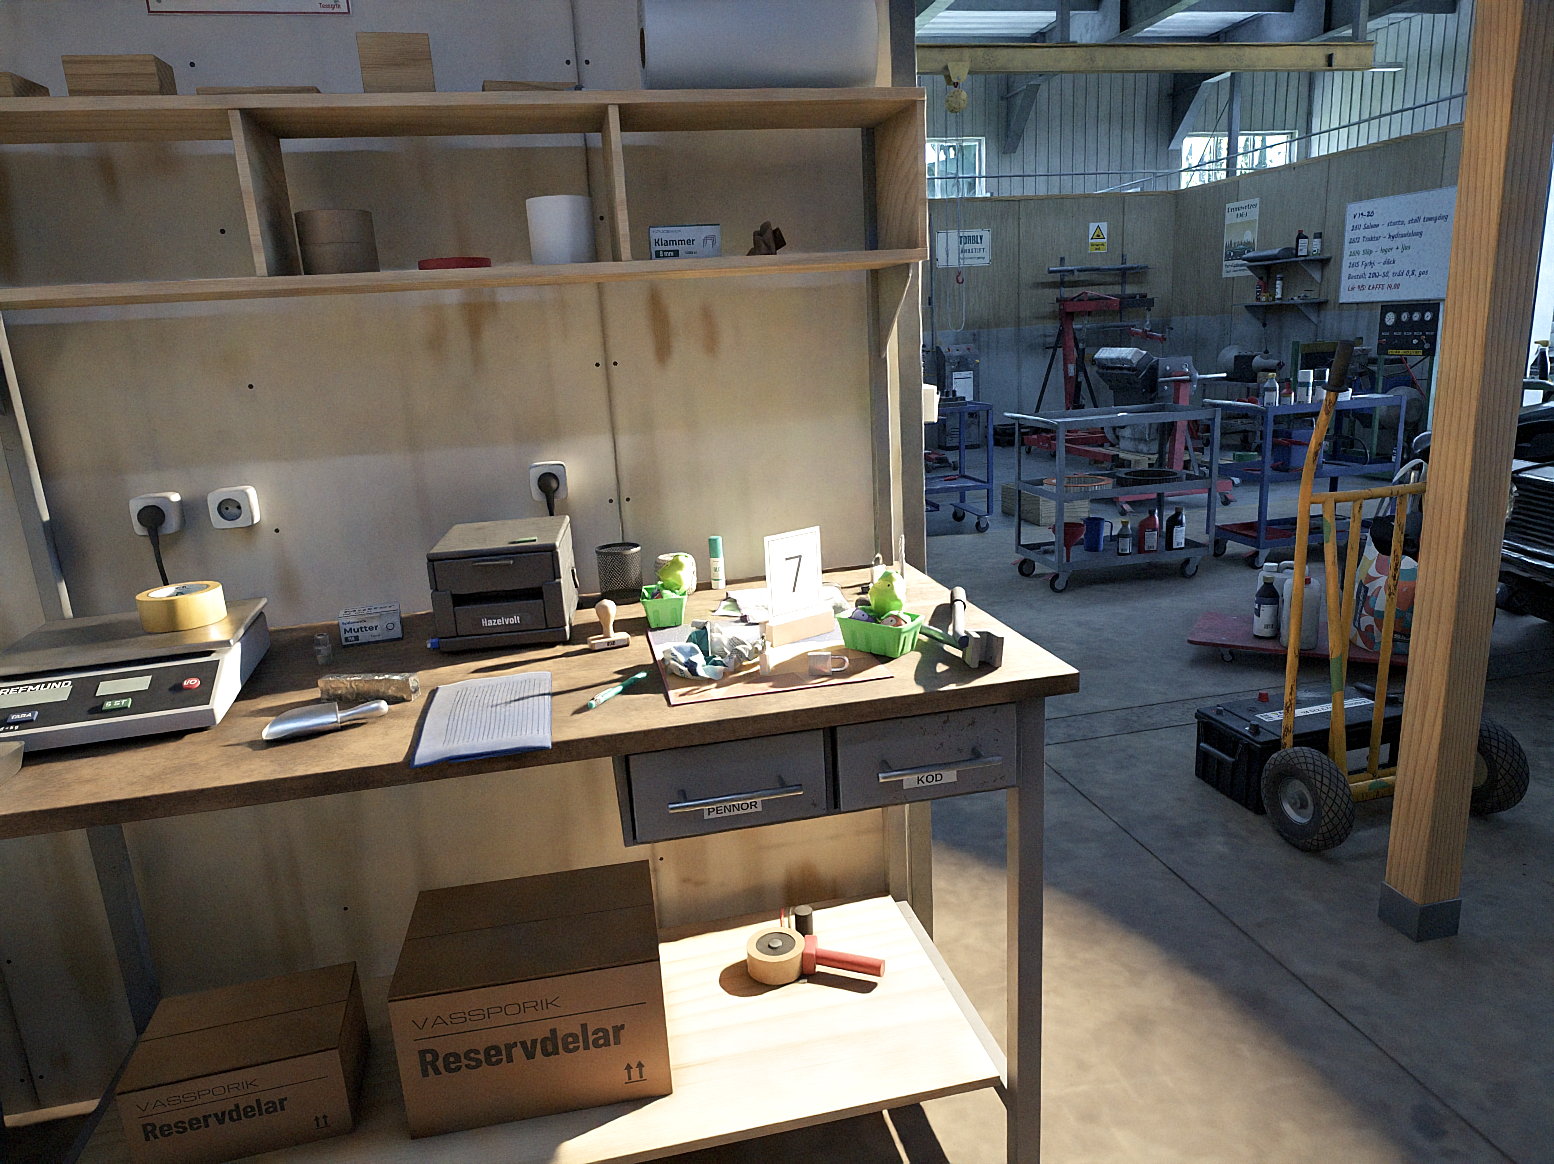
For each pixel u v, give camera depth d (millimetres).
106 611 1754
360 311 1730
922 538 2042
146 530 1695
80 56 1407
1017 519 5363
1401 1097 1774
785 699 1312
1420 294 7920
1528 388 5541
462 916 1681
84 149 1593
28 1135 1870
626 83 1736
